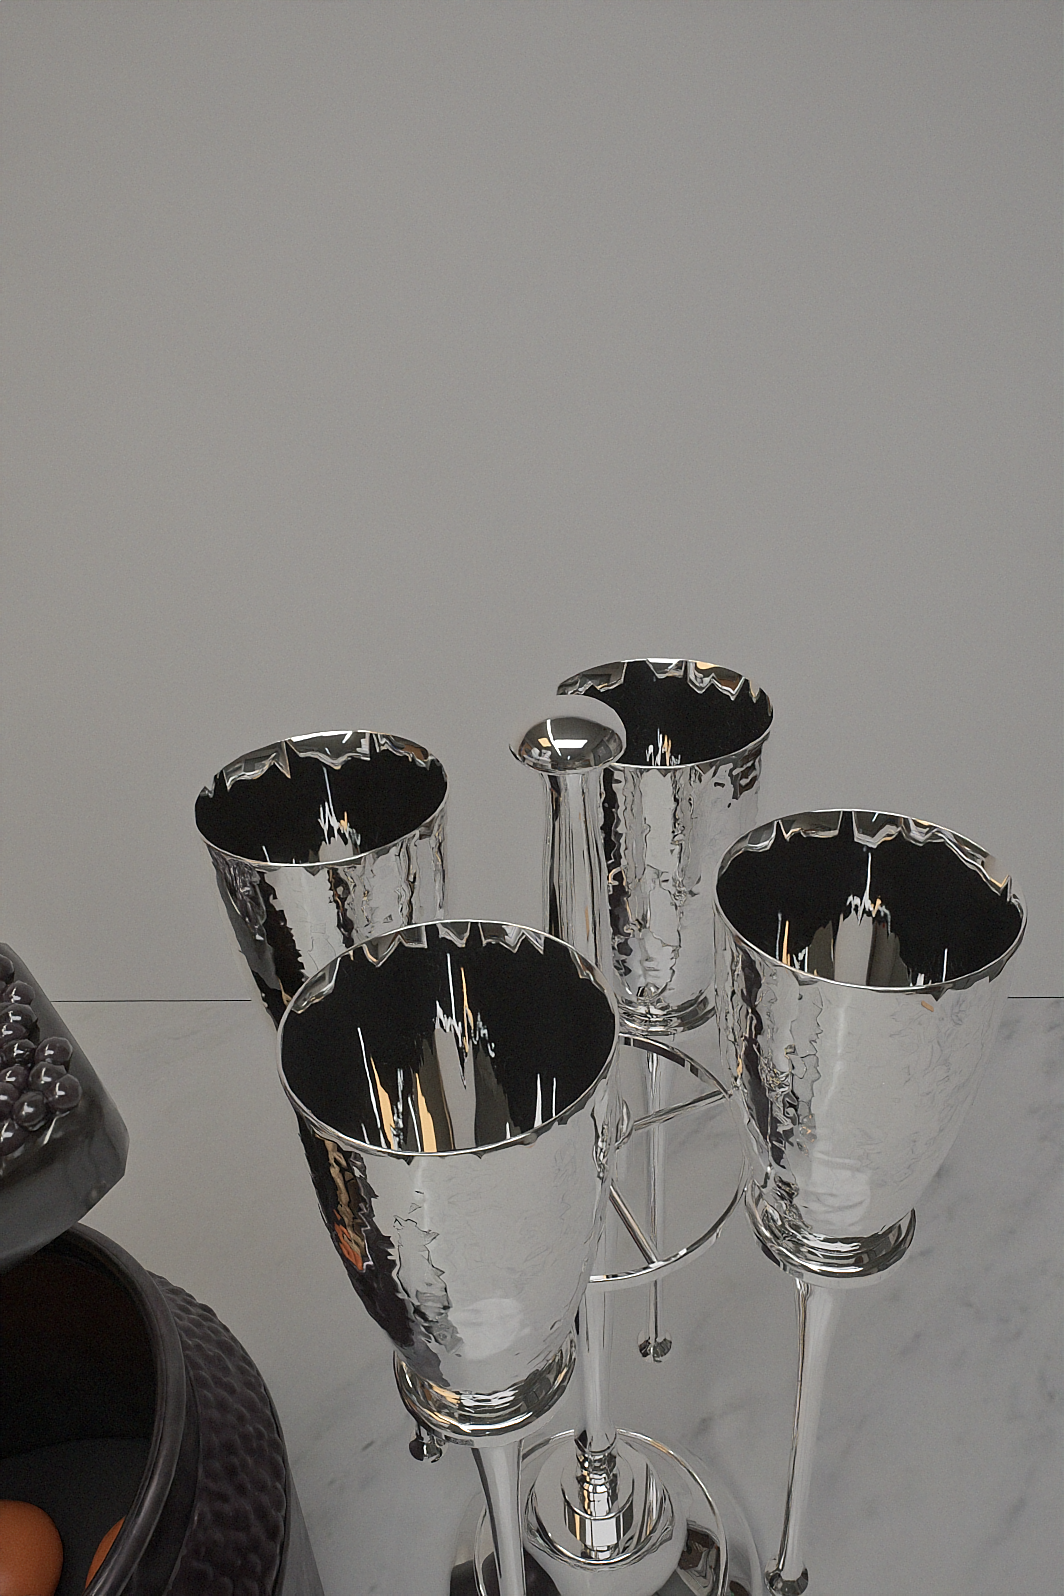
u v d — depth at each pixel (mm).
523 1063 272
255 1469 367
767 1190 290
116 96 500
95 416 570
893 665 614
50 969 749
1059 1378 519
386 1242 219
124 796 680
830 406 550
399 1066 271
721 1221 309
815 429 556
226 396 562
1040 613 596
